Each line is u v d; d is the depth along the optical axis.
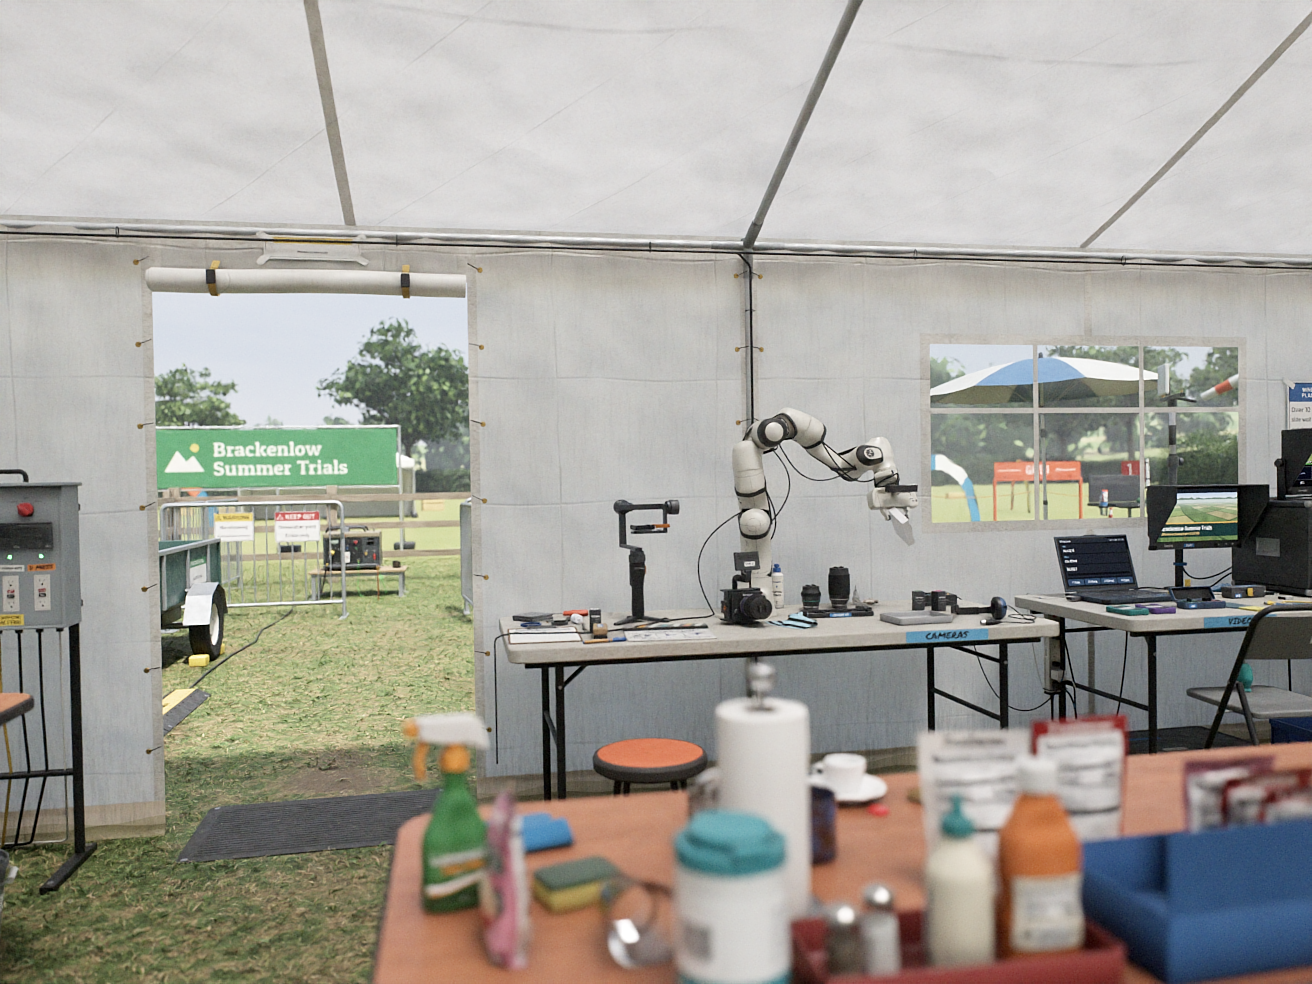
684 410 3.962
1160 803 1.511
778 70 3.194
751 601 3.346
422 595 11.205
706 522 3.986
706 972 0.890
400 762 4.480
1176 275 4.374
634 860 1.320
